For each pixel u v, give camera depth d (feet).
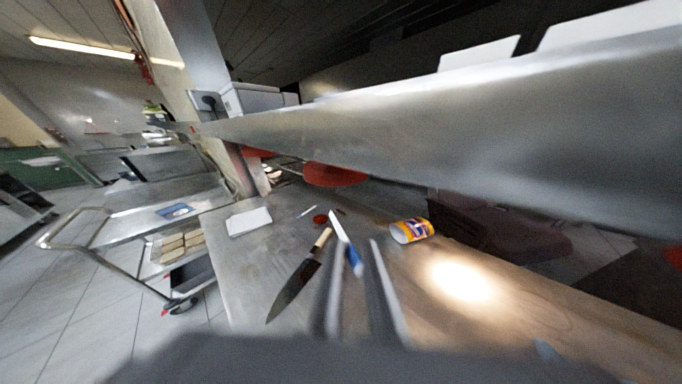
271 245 1.664
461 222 3.624
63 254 4.549
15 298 3.380
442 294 1.142
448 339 0.909
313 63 9.854
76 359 2.443
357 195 7.545
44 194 9.029
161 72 3.879
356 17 5.653
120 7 3.407
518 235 3.048
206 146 4.308
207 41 1.786
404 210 6.153
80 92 9.274
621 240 4.342
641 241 1.648
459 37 4.239
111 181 10.243
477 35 4.015
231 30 6.158
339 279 0.201
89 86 9.408
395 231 1.661
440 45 4.557
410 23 6.117
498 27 3.746
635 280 1.554
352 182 0.831
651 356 0.819
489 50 0.633
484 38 3.959
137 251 4.567
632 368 0.783
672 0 0.399
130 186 3.543
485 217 3.739
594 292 1.845
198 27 1.703
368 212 2.203
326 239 1.679
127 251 4.577
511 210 5.905
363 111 0.172
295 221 2.058
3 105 7.082
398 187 8.279
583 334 0.909
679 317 1.215
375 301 0.168
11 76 7.852
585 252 4.007
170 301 2.658
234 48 7.595
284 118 0.293
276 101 1.401
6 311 3.139
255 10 5.132
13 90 7.702
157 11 1.615
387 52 5.550
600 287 1.811
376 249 0.274
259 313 1.066
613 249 4.065
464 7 5.338
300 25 5.999
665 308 1.299
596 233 4.626
